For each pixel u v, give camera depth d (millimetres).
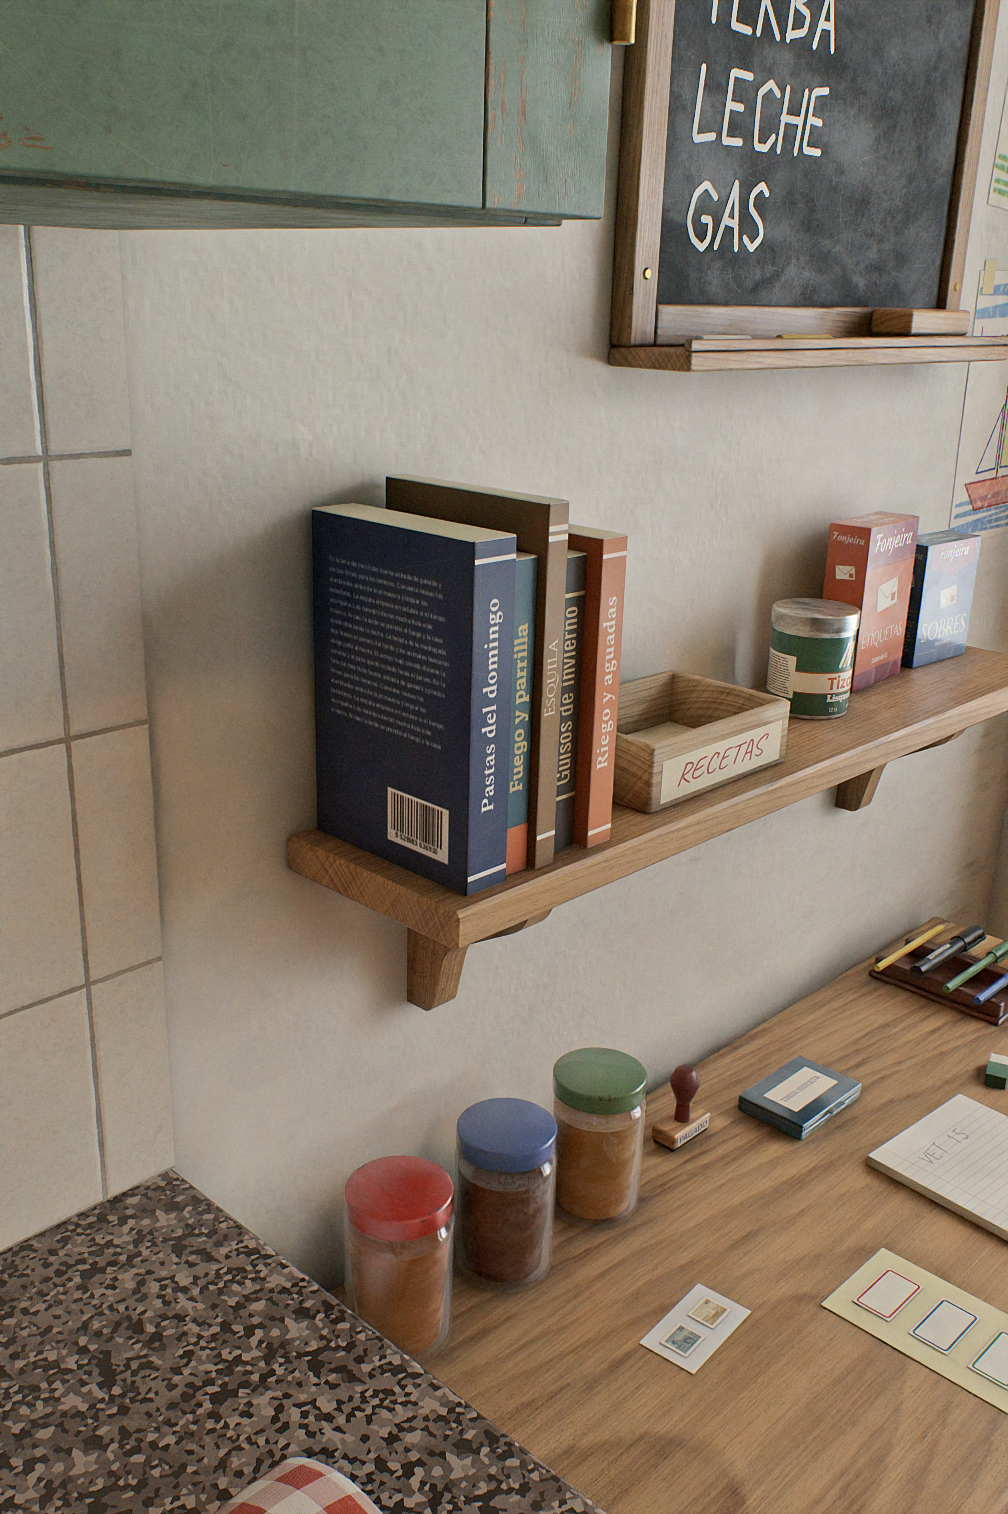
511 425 937
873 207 1168
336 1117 986
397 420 862
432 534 751
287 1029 928
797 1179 1141
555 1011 1150
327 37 379
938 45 1177
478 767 778
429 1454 665
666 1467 858
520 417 941
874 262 1191
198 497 771
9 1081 768
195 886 840
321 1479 615
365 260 813
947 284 1279
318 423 819
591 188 468
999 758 1703
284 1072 937
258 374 779
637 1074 1063
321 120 384
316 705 860
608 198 949
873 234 1178
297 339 793
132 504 732
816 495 1241
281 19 367
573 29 443
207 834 837
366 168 399
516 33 427
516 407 936
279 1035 924
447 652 763
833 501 1265
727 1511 829
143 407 732
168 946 837
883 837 1521
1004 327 1420
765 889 1358
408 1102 1041
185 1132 885
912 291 1249
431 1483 649
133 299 713
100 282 688
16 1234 798
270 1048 921
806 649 1133
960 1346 963
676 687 1097
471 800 781
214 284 745
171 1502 635
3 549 686
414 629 779
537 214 454
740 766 1001
